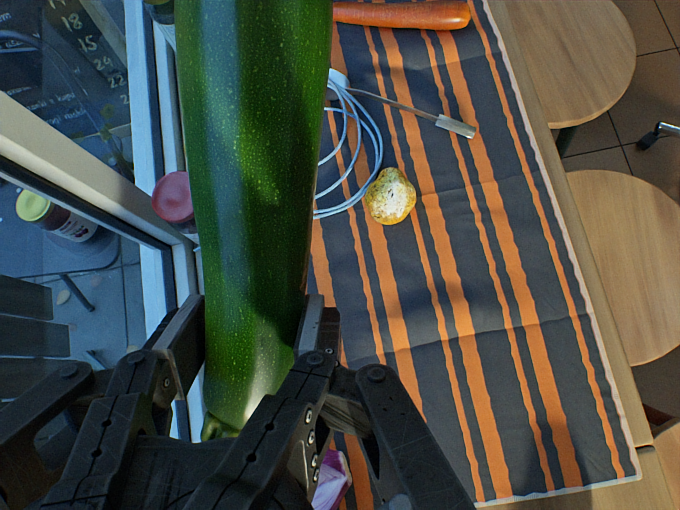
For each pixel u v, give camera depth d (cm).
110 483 8.7
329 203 41.8
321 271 40.4
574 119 74.1
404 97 43.7
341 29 46.3
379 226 40.8
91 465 9.3
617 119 150.6
